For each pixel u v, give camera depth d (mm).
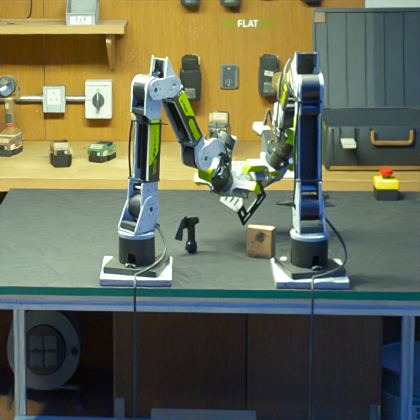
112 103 4689
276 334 4181
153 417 3830
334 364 4177
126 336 4233
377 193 3853
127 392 4262
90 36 4661
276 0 4574
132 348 4238
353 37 4482
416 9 4464
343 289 3046
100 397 4587
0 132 4748
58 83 4698
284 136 3367
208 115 4661
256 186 3330
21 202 3904
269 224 3617
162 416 3836
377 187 3850
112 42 4518
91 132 4713
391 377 4344
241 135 4659
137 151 3170
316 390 4196
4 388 4681
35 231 3584
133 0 4625
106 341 4834
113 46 4577
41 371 4495
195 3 4528
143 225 3131
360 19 4484
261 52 4607
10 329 4610
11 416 4438
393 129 4146
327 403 4199
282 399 4212
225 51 4620
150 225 3146
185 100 3174
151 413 3859
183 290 3071
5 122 4528
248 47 4609
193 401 4244
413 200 3854
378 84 4465
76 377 4773
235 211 3461
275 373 4201
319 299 3054
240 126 4655
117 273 3122
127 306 3100
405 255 3306
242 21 4597
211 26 4611
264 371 4204
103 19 4647
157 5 4619
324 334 4165
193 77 4543
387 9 4471
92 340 4839
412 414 4322
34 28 4412
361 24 4483
